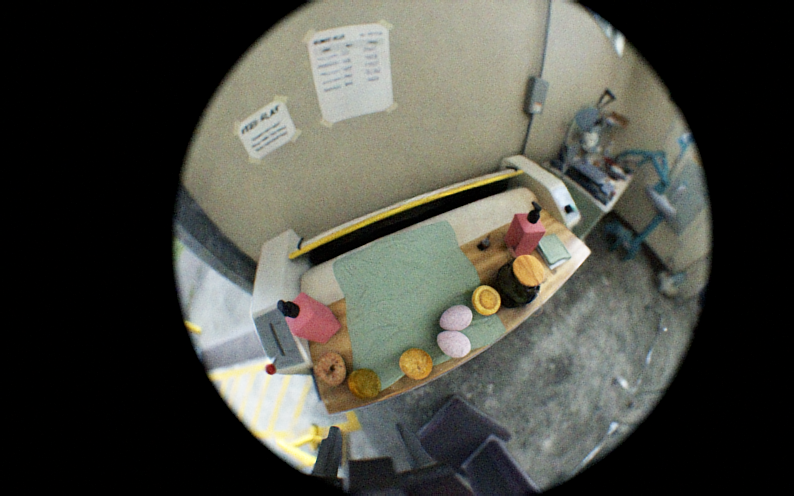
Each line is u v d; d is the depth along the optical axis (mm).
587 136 545
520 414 727
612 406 545
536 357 996
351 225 455
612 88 780
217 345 647
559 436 535
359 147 504
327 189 542
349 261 456
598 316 1122
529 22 305
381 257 472
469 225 560
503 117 684
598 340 979
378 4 169
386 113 464
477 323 389
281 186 420
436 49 352
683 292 883
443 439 531
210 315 825
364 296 430
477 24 302
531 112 673
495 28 324
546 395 788
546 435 570
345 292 424
